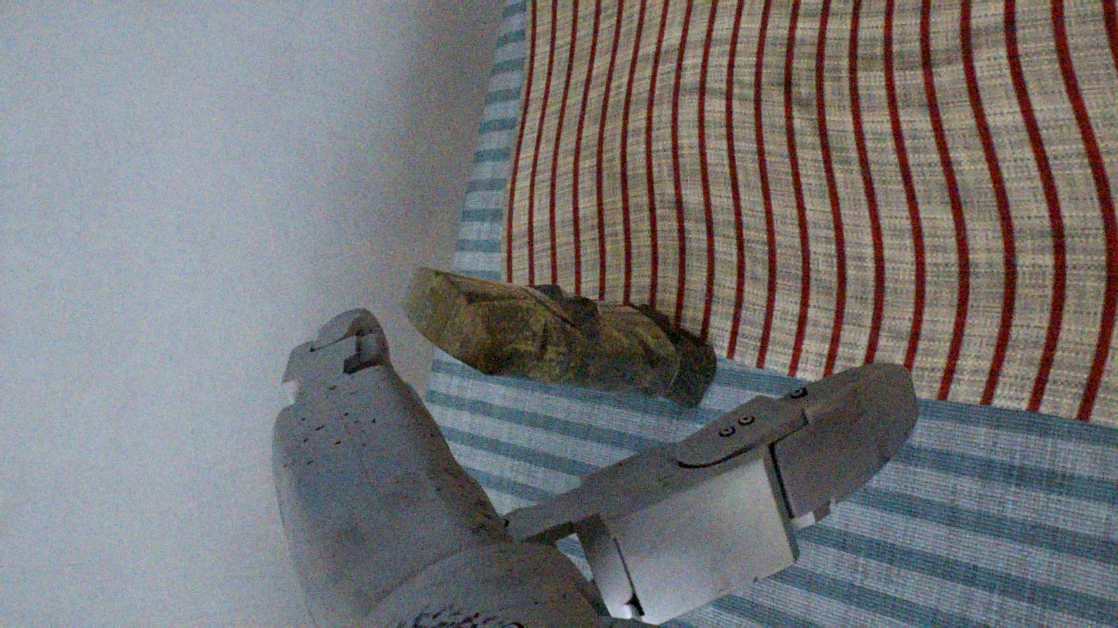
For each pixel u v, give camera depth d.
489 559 0.135
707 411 0.292
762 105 0.298
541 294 0.252
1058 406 0.220
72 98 0.412
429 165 0.573
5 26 0.390
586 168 0.349
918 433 0.244
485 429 0.363
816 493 0.178
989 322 0.235
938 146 0.254
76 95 0.413
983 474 0.231
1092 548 0.211
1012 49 0.242
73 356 0.423
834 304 0.266
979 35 0.249
